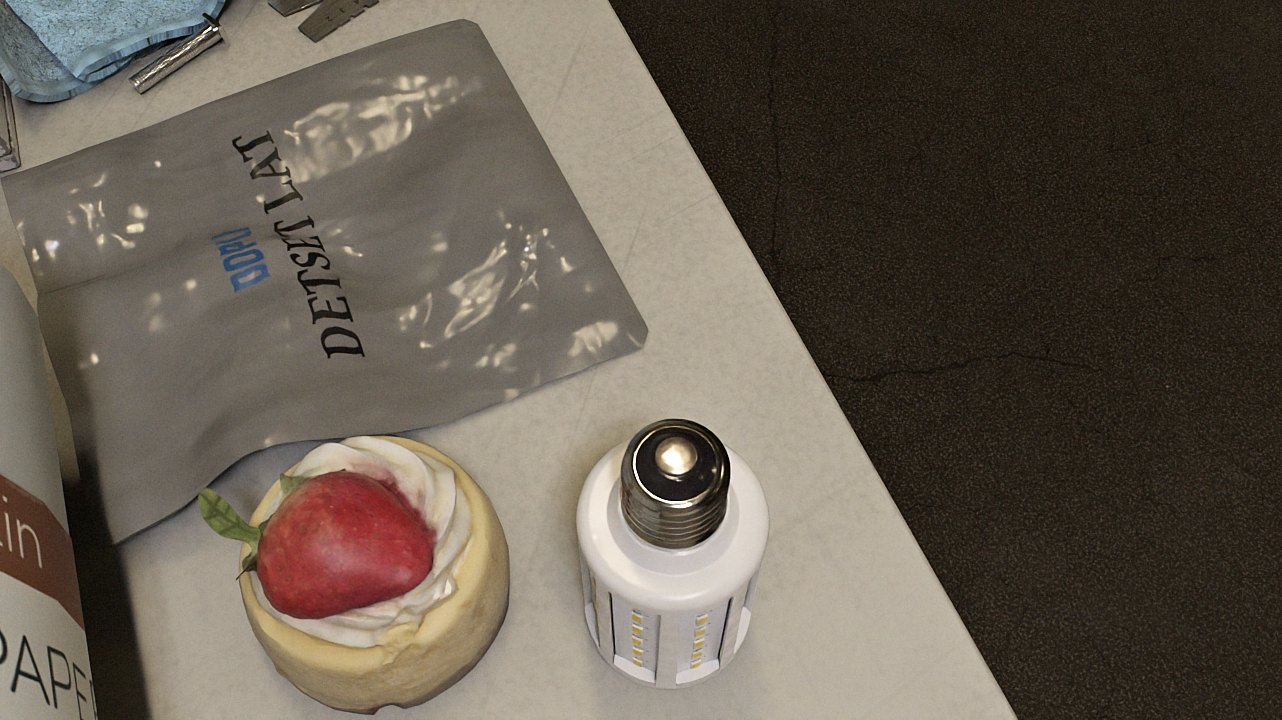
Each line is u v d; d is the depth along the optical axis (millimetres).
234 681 341
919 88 1890
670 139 456
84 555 363
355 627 303
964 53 1933
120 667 344
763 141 1830
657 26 1973
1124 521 1476
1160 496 1495
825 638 347
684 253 425
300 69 471
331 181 442
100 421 374
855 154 1814
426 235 425
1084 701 1354
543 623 350
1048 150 1816
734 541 283
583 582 327
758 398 392
